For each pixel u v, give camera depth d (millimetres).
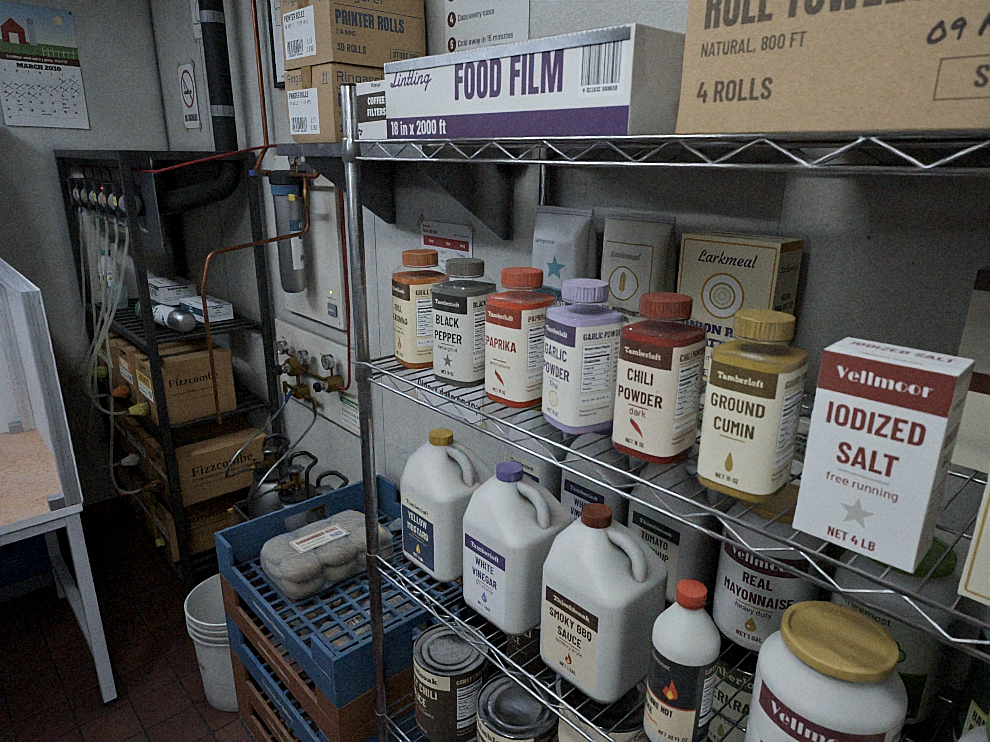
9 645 2490
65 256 2942
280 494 2422
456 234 1690
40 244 2870
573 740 1015
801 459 799
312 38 1502
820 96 587
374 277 2021
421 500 1206
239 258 2768
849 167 543
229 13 2385
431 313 1123
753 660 1116
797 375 683
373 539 1300
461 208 1660
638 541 992
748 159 1099
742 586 1047
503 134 886
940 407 557
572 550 958
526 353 944
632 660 961
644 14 1185
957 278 917
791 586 1013
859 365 595
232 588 1806
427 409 1954
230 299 2935
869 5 545
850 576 934
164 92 3024
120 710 2207
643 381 782
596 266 1322
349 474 2417
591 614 925
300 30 1533
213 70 2299
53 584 2843
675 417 781
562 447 858
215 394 2005
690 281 1097
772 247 986
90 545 3127
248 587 1702
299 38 1543
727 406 704
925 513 583
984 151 867
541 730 1190
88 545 3127
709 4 643
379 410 2160
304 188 2044
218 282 3002
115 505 3335
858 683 702
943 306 936
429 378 1909
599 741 984
